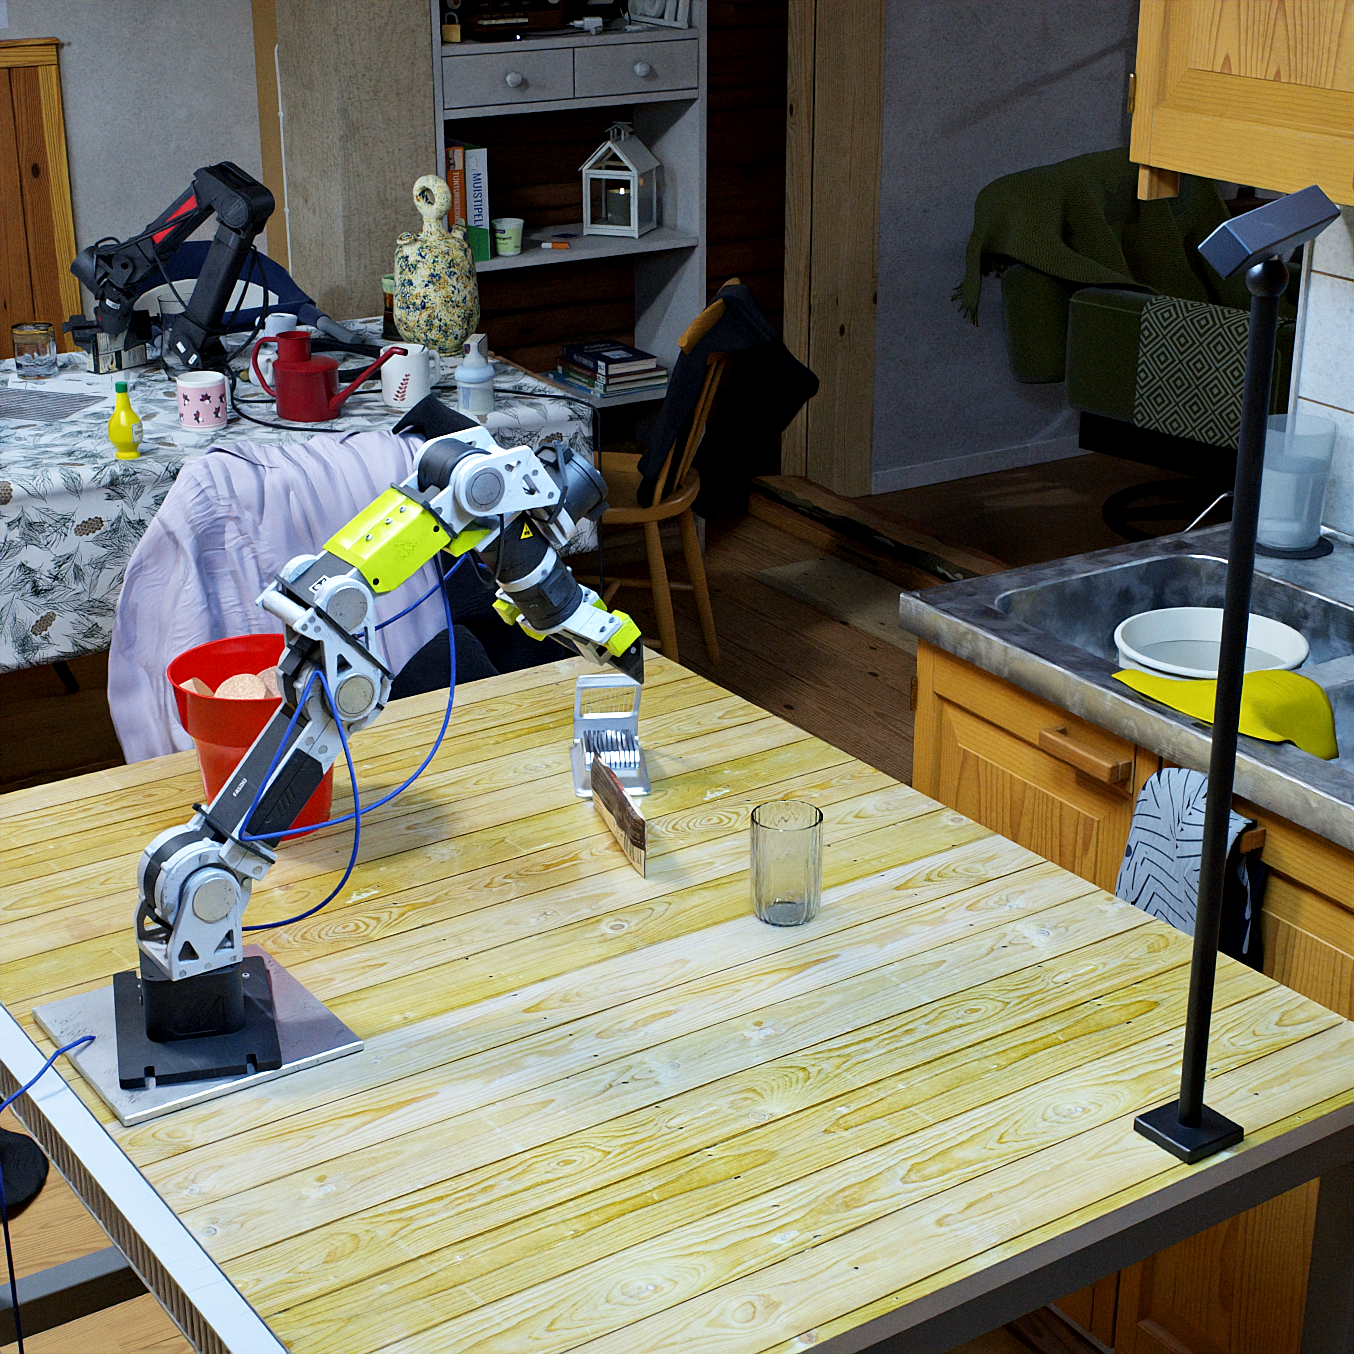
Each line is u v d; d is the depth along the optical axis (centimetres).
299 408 385.3
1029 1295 168.7
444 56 484.2
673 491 448.9
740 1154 176.5
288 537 317.0
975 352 606.3
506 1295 160.3
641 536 547.4
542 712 258.4
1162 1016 195.7
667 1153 176.6
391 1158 176.1
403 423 320.1
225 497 313.0
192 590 312.2
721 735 252.2
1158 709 229.7
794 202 564.0
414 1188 172.4
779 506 572.7
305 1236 166.8
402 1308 159.0
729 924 211.3
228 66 504.4
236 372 417.6
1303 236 155.1
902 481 605.5
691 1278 162.1
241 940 188.4
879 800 236.4
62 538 359.7
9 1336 251.8
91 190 497.1
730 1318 157.9
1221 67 242.8
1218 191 595.4
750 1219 168.6
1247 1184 180.2
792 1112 182.0
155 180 503.8
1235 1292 238.6
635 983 201.2
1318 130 233.9
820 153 561.3
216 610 318.6
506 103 494.0
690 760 245.9
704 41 514.3
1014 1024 194.5
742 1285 161.3
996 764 256.3
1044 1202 170.6
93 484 358.6
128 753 324.9
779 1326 157.1
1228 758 166.3
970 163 586.1
